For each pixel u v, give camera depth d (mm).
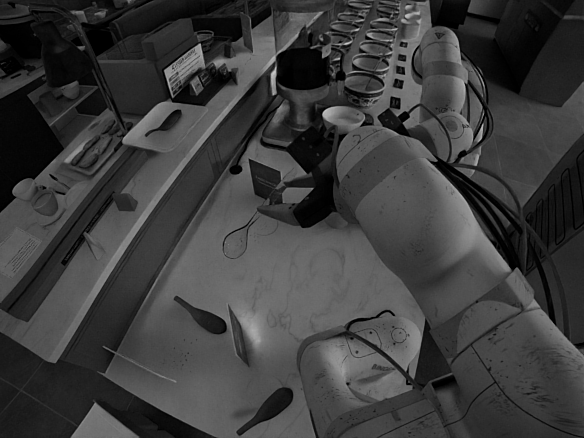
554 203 1113
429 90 483
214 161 882
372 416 202
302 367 344
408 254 200
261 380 592
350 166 269
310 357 336
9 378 1241
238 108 931
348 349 369
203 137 771
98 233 583
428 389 208
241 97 928
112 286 572
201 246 796
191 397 565
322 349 349
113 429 853
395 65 1420
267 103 1144
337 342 375
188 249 791
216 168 906
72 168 962
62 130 2393
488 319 163
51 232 585
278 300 705
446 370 1283
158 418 1168
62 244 531
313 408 256
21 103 1606
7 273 732
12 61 1603
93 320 529
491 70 3237
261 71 986
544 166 2152
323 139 353
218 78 926
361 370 364
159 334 649
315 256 775
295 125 1009
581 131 2491
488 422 145
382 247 218
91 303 506
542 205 1242
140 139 760
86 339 514
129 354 615
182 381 585
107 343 579
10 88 1519
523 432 129
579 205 939
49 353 425
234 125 940
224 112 837
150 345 632
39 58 1800
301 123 1004
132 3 2884
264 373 602
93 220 583
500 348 149
